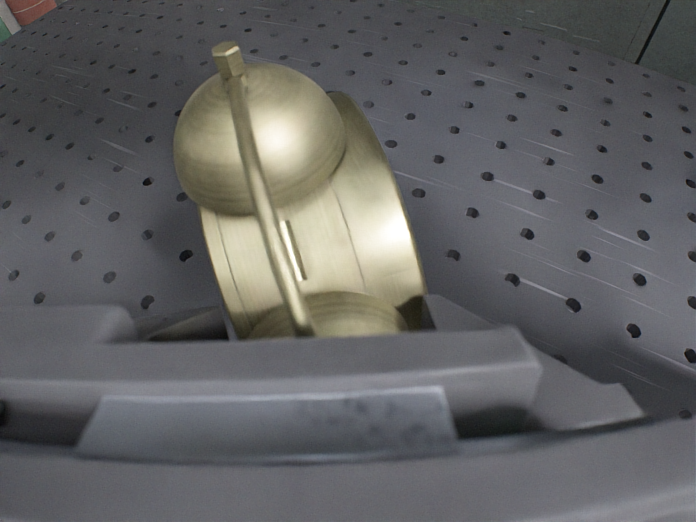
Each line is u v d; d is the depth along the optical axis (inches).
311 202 3.99
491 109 15.98
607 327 10.43
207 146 3.38
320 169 3.70
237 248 3.89
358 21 20.96
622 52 31.66
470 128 15.32
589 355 10.03
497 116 15.70
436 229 12.62
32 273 12.46
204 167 3.45
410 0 38.12
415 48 18.99
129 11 24.72
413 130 15.37
